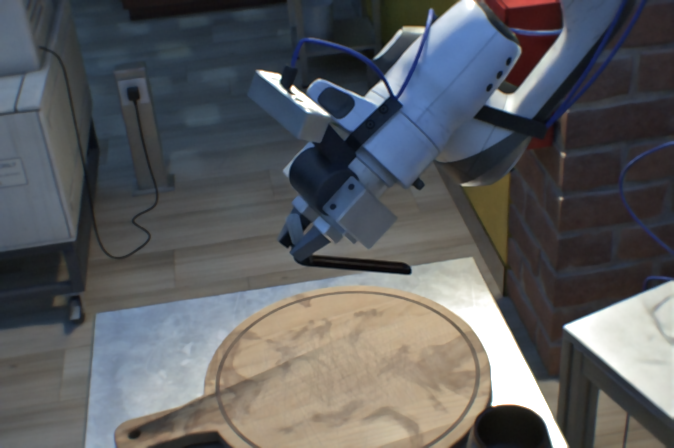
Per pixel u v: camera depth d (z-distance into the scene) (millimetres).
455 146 954
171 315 1233
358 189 844
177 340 1190
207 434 1031
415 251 2748
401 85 861
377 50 3692
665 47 1851
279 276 2690
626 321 1270
